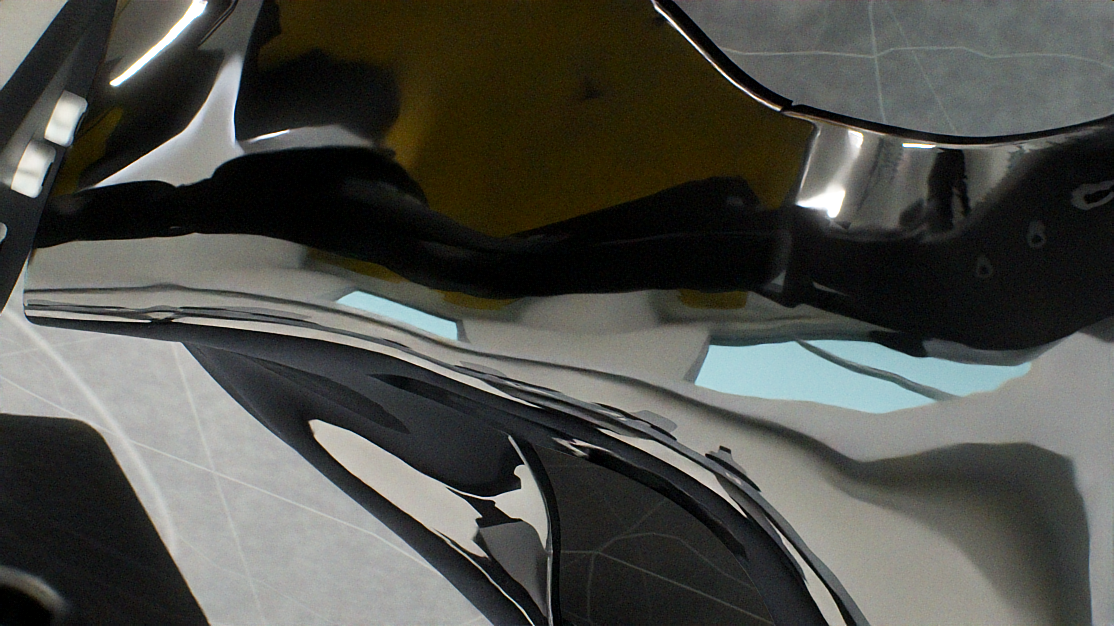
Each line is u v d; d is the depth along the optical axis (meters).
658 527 0.211
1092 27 0.170
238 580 0.227
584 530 0.213
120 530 0.074
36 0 0.121
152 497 0.222
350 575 0.223
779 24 0.175
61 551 0.072
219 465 0.218
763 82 0.179
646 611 0.218
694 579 0.214
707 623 0.218
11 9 0.119
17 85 0.112
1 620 0.071
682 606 0.217
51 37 0.118
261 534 0.222
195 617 0.072
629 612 0.219
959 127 0.178
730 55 0.178
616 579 0.217
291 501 0.219
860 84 0.177
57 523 0.073
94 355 0.212
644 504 0.210
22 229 0.131
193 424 0.215
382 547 0.220
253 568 0.226
